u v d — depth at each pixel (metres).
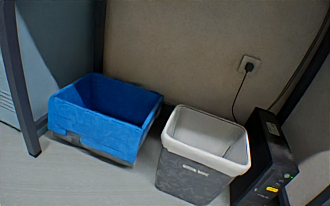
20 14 0.529
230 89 0.972
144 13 0.884
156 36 0.929
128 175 0.784
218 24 0.826
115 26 0.955
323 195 0.474
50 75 0.775
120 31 0.962
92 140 0.696
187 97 1.063
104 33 0.956
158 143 0.983
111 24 0.954
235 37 0.835
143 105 0.922
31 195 0.610
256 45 0.828
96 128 0.671
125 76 1.098
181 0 0.813
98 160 0.812
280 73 0.860
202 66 0.948
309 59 0.789
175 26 0.880
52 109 0.689
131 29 0.942
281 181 0.583
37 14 0.595
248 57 0.854
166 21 0.879
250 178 0.672
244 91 0.957
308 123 0.724
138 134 0.641
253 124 0.820
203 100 1.046
